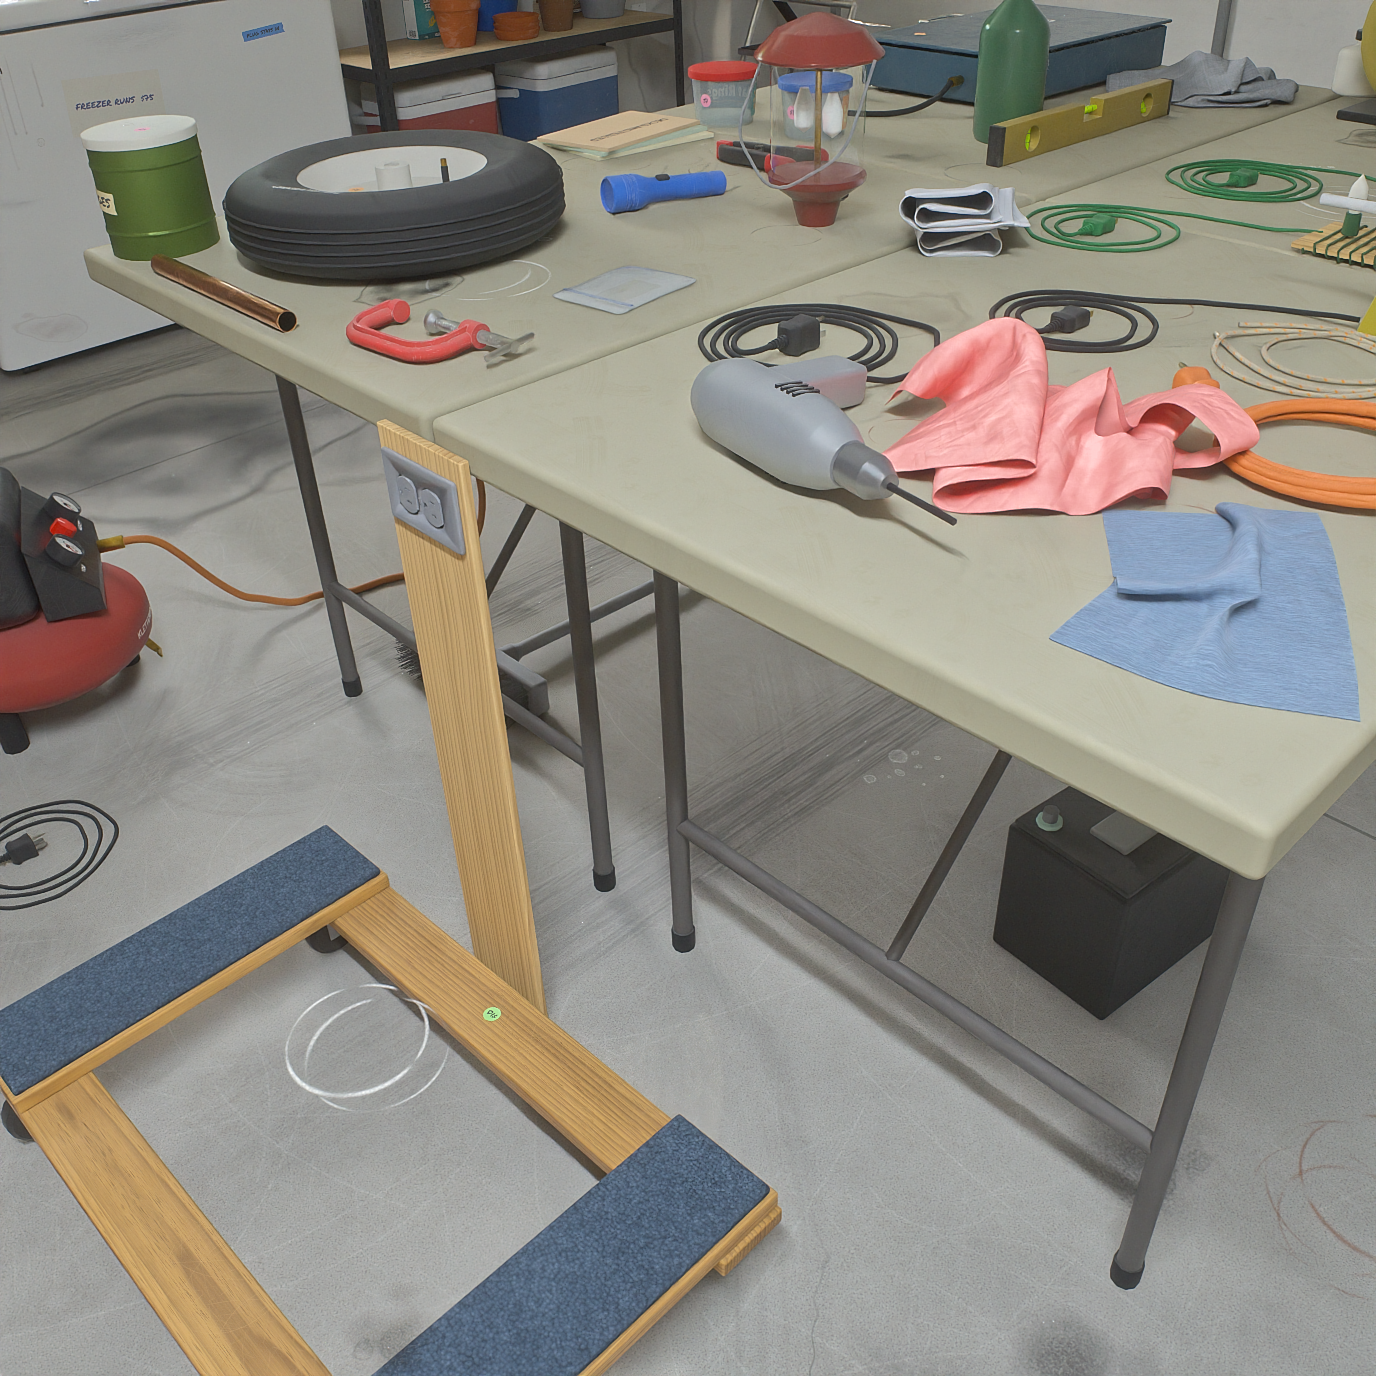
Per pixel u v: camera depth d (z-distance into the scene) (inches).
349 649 79.63
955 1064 57.02
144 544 98.77
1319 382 44.20
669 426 42.70
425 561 47.57
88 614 76.45
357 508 102.37
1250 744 28.17
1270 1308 47.32
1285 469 37.10
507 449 41.66
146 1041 59.40
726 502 38.18
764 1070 57.12
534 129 170.51
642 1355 46.84
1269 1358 45.79
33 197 120.48
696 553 36.13
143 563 96.34
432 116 157.66
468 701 49.90
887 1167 52.92
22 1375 46.63
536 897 66.39
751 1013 59.78
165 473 108.94
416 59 151.49
